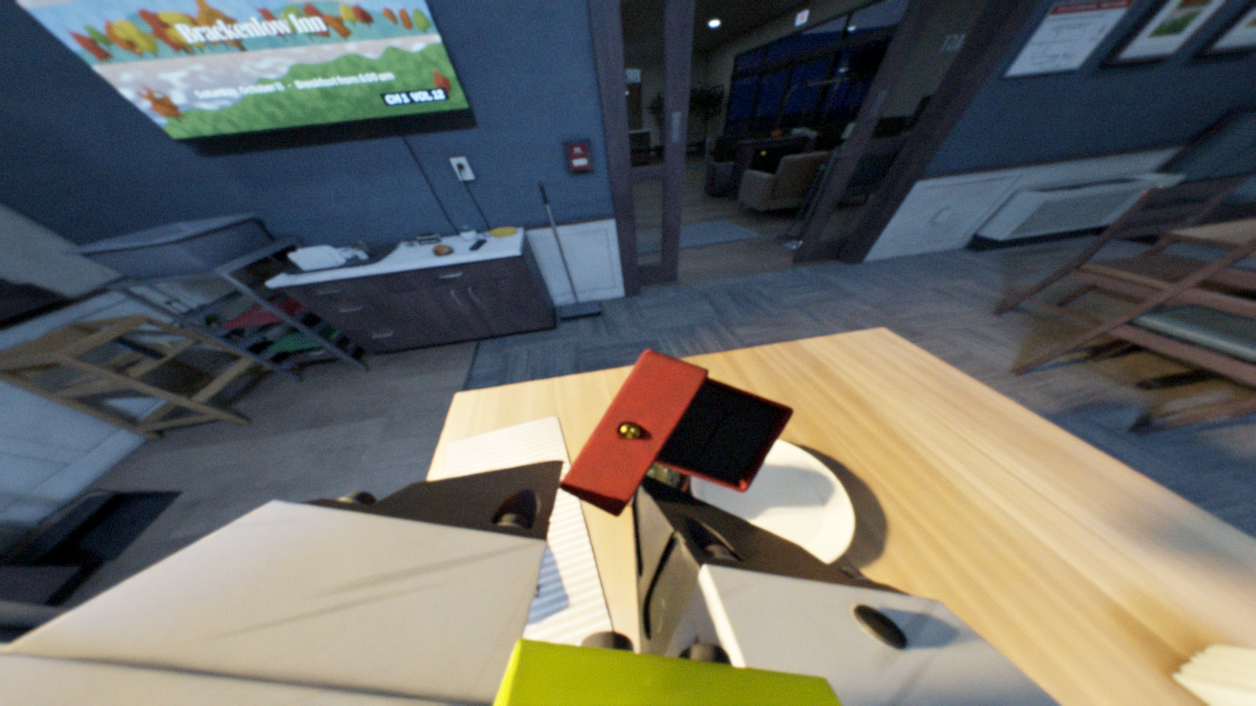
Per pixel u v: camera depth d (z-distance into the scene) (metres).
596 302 2.233
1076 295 1.694
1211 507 0.920
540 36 1.190
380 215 1.632
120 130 1.221
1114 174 2.169
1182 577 0.248
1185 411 1.179
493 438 0.423
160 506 1.243
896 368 0.465
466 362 1.866
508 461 0.391
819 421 0.400
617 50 1.244
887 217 2.148
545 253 1.972
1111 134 1.915
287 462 1.370
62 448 1.329
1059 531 0.281
